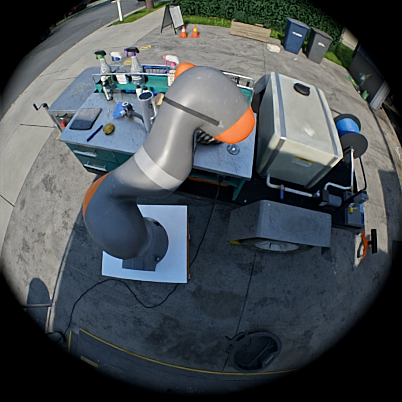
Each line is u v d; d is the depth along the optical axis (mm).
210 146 983
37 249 1479
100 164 1245
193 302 1394
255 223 1082
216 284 1471
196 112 362
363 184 1941
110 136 1009
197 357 1136
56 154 2035
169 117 367
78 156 1221
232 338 1125
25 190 1786
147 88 1039
